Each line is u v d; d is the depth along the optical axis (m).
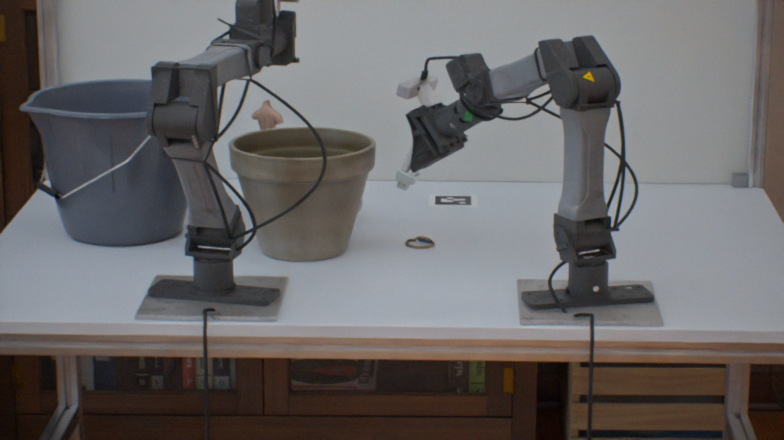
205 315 3.063
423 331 3.077
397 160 3.946
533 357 3.095
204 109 2.965
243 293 3.174
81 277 3.311
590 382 3.057
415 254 3.454
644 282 3.275
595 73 3.088
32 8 4.044
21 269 3.354
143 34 3.886
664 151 3.929
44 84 3.887
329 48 3.886
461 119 3.388
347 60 3.892
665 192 3.878
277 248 3.399
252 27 3.232
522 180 3.952
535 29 3.867
